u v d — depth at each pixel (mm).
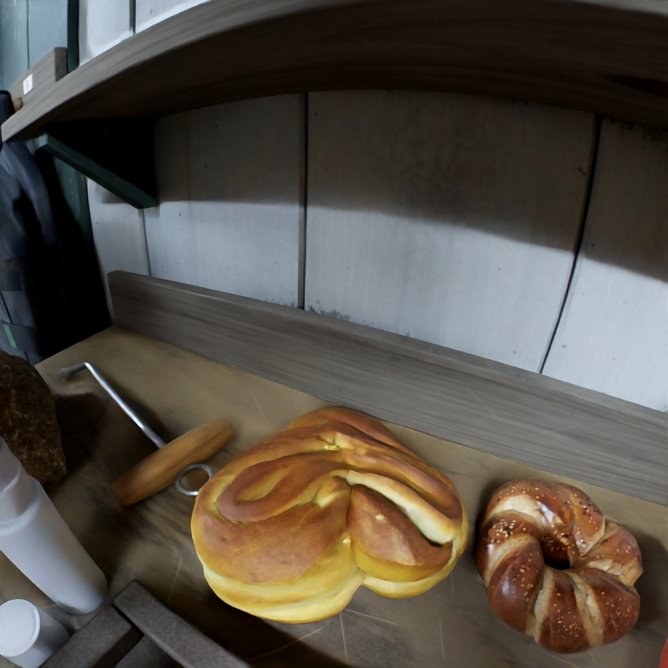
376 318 265
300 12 84
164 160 312
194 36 105
